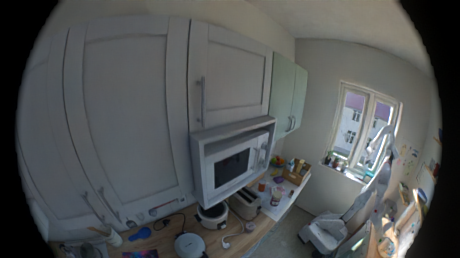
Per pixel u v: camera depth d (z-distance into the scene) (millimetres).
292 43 1380
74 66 137
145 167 383
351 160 1257
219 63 457
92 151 237
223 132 492
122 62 245
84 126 208
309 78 1451
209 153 505
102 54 193
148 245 582
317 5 529
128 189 350
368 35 498
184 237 653
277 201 994
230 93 540
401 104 515
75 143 190
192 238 655
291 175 1431
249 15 815
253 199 903
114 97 261
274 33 1085
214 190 576
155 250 562
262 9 838
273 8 784
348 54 943
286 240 1343
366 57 764
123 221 605
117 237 489
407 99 408
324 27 828
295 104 1127
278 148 1915
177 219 860
